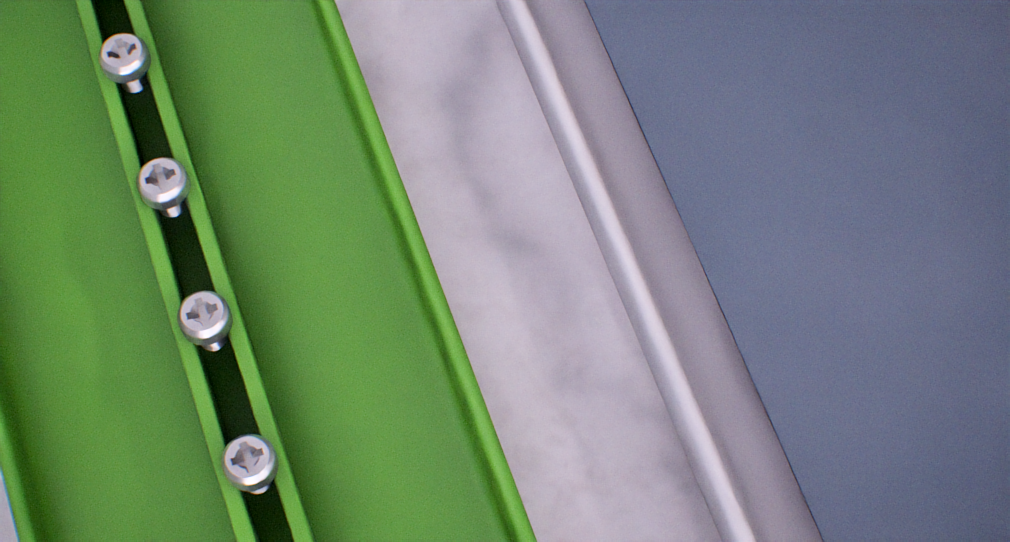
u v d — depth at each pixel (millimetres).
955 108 359
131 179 355
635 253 357
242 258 361
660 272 356
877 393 335
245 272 359
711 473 326
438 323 341
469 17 386
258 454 329
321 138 371
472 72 381
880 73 363
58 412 349
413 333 353
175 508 340
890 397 335
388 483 340
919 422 332
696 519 339
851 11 369
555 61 376
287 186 367
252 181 368
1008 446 330
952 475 328
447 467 341
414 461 342
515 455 346
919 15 368
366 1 389
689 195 353
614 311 357
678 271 356
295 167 368
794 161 355
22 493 330
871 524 325
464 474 340
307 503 339
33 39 384
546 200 368
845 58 365
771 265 347
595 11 371
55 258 362
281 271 359
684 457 344
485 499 338
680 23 369
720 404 344
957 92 360
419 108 378
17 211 367
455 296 360
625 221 361
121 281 360
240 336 340
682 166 356
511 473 328
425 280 344
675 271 356
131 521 339
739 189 353
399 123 376
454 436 344
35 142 373
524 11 367
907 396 335
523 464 345
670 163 356
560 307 358
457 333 340
